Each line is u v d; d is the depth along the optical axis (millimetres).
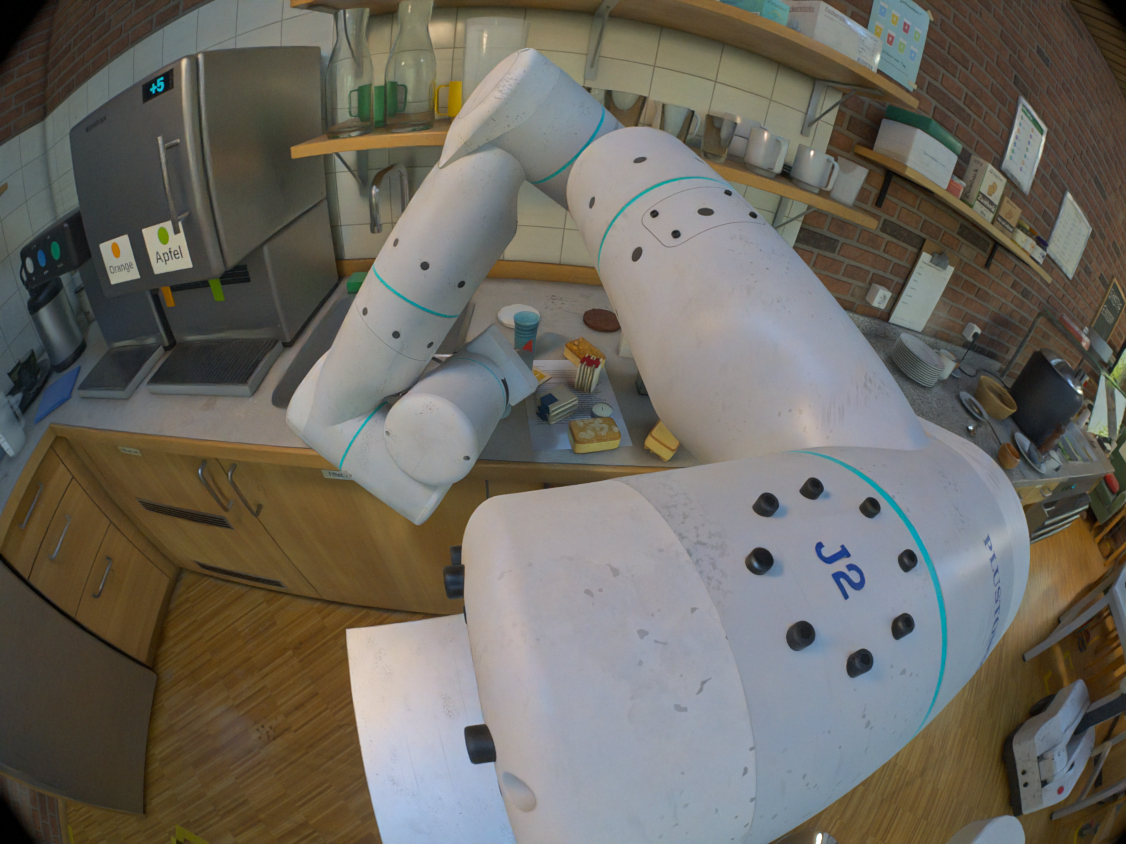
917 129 594
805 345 136
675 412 178
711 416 162
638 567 71
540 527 80
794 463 107
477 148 287
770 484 94
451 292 360
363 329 359
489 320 923
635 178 206
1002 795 639
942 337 1263
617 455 687
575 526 80
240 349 711
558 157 296
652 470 674
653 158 210
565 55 684
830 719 56
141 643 776
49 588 415
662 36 648
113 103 204
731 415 155
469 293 382
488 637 63
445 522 817
